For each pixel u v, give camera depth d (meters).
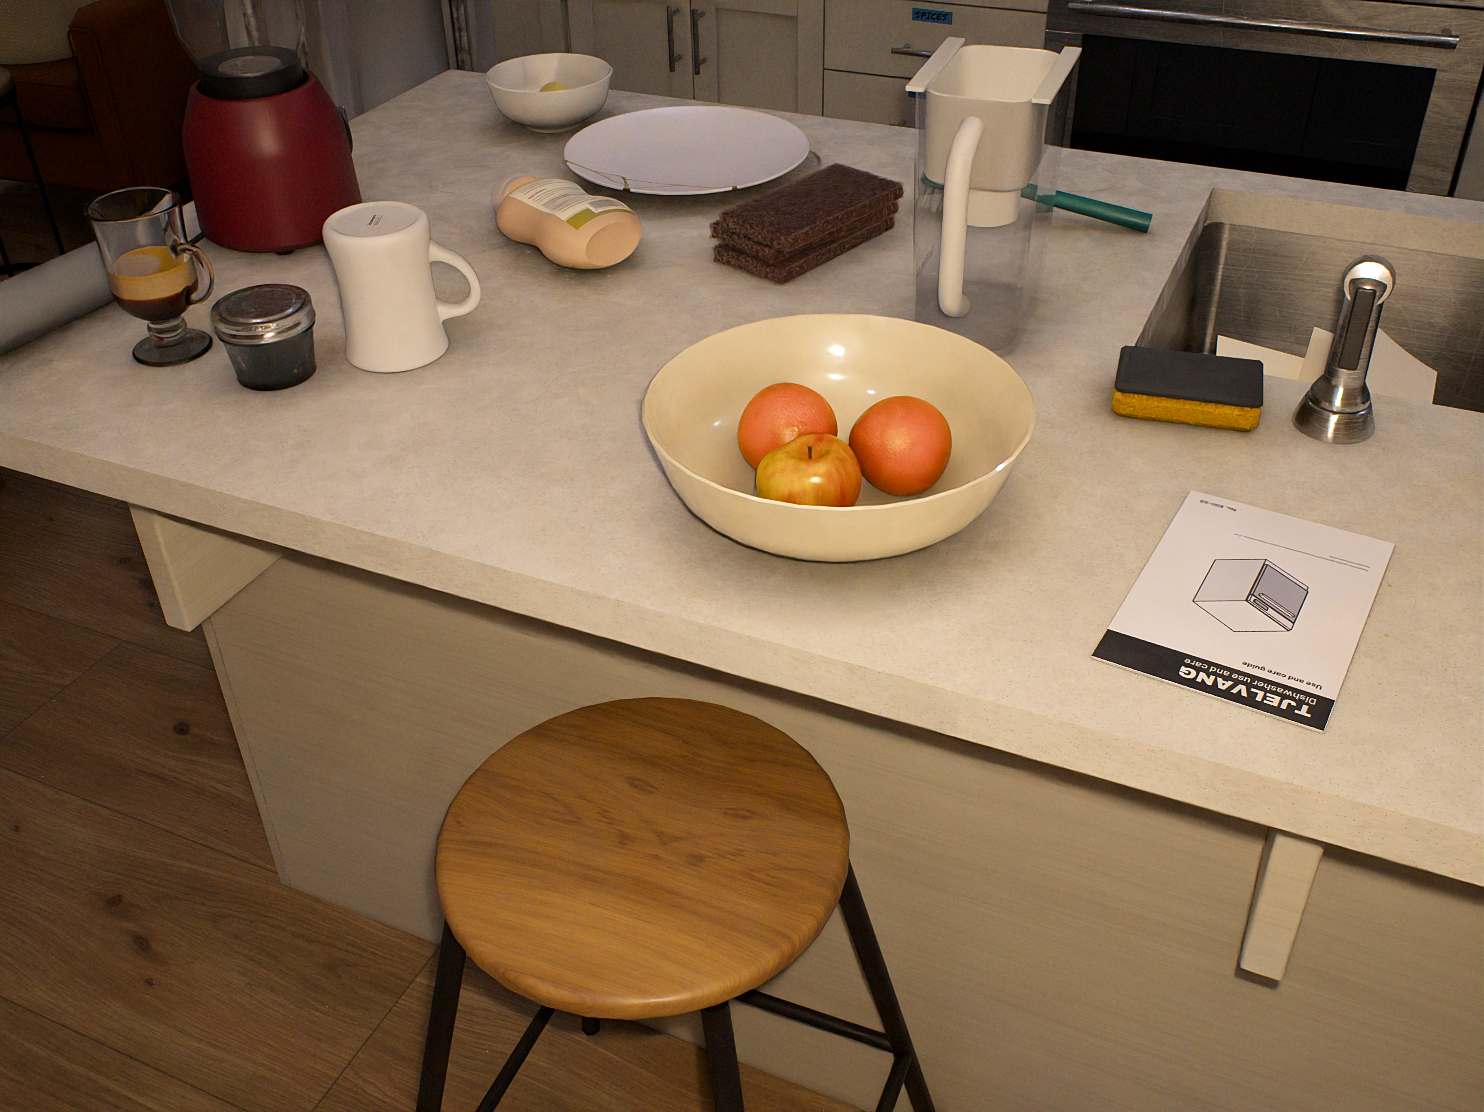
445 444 1.114
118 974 1.833
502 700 1.519
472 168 1.599
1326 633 0.898
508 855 1.118
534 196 1.384
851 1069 1.615
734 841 1.125
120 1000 1.800
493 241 1.432
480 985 1.806
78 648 2.377
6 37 3.522
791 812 1.148
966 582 0.953
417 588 1.477
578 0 3.133
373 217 1.184
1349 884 1.172
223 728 2.209
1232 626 0.906
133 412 1.167
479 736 1.571
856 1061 1.602
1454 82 2.453
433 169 1.599
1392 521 0.999
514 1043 1.735
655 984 1.015
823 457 0.954
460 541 1.006
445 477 1.075
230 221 1.389
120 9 3.393
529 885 1.093
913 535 0.908
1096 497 1.032
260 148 1.350
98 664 2.342
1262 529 0.991
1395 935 1.181
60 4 3.530
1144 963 1.323
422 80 2.844
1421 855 0.785
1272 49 2.546
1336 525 0.997
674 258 1.388
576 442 1.112
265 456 1.106
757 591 0.951
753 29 3.006
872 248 1.396
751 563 0.977
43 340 1.277
